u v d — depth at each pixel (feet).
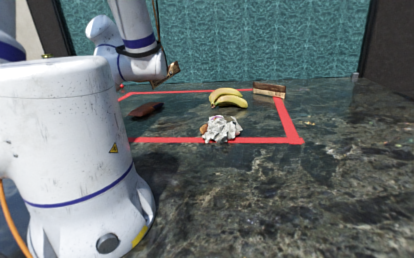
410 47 4.202
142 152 2.079
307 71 4.433
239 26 4.324
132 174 1.189
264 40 4.372
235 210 1.326
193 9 4.324
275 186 1.502
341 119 2.469
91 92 0.889
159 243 1.150
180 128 2.550
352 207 1.285
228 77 4.795
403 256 1.000
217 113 2.935
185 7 4.334
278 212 1.288
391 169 1.585
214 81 4.869
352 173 1.574
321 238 1.113
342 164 1.682
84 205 0.972
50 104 0.794
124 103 3.716
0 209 1.479
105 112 0.962
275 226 1.199
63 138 0.849
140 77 2.396
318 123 2.412
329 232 1.142
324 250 1.053
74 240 0.985
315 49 4.270
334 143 1.985
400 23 4.074
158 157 1.972
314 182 1.512
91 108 0.897
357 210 1.262
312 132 2.219
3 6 1.143
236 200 1.403
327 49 4.270
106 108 0.967
